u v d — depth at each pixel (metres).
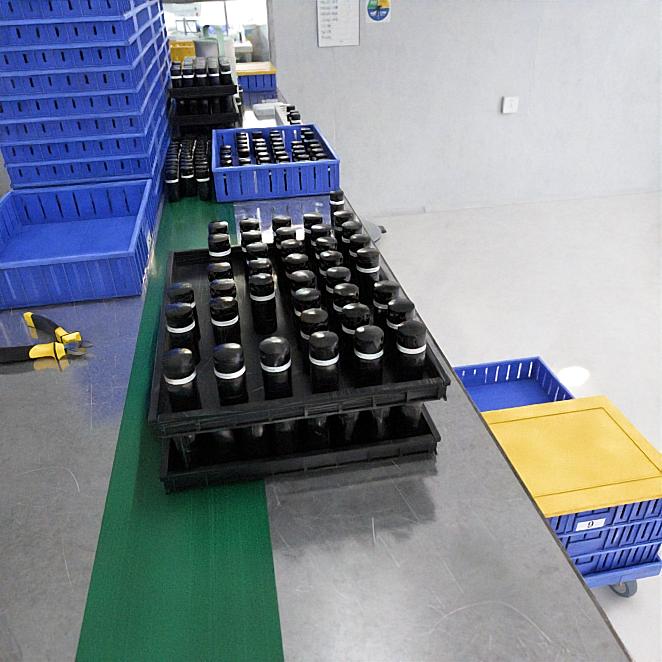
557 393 1.604
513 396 1.665
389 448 0.620
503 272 2.825
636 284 2.682
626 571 1.260
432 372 0.613
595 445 1.260
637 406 1.947
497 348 2.266
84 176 1.262
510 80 3.248
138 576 0.523
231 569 0.526
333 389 0.585
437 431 0.633
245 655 0.459
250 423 0.568
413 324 0.585
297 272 0.692
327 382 0.577
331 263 0.723
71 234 1.212
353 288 0.654
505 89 3.269
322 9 2.885
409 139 3.321
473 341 2.313
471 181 3.524
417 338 0.570
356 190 3.424
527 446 1.263
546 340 2.304
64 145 1.222
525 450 1.253
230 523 0.570
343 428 0.613
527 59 3.204
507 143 3.438
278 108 2.061
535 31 3.134
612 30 3.203
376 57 3.060
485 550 0.536
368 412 0.616
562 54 3.224
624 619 1.318
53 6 1.091
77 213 1.273
